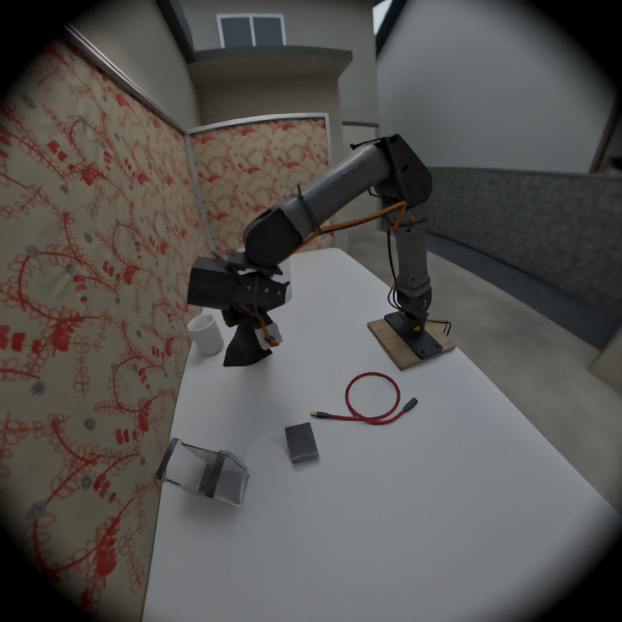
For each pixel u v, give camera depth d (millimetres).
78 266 207
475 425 307
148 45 455
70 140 174
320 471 293
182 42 751
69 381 165
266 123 783
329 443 335
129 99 299
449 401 363
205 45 1955
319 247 1231
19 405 104
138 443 251
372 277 859
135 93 310
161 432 324
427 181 266
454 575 139
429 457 282
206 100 1392
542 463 211
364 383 438
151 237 442
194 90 1209
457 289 2247
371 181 256
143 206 402
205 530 209
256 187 955
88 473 147
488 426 297
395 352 481
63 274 180
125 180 322
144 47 431
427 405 367
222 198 937
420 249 354
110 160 267
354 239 4250
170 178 568
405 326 502
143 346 352
